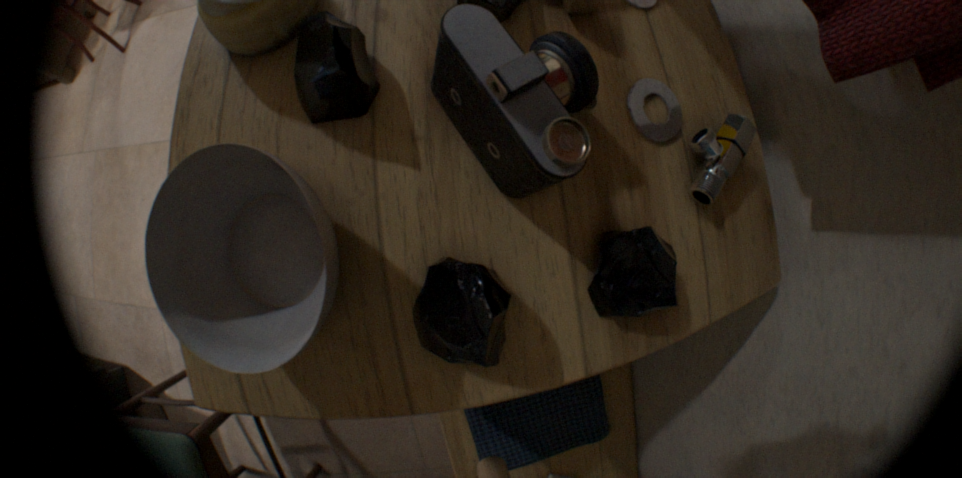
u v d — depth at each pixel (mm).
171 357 525
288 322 114
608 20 224
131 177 621
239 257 123
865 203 157
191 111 133
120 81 658
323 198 148
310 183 147
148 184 644
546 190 180
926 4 62
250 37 135
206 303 96
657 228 192
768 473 181
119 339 451
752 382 242
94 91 600
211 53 144
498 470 169
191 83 136
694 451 303
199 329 83
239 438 522
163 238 85
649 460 404
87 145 555
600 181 190
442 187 166
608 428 436
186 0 812
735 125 202
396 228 154
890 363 110
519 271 165
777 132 240
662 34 237
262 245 129
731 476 227
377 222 152
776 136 241
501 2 179
